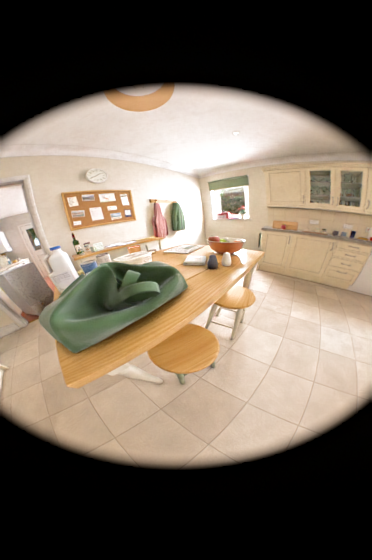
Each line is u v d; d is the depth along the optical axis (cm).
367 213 54.2
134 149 89.2
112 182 116.1
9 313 78.9
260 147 77.6
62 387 40.4
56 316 16.2
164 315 28.7
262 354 63.8
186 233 248.3
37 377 41.7
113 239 155.8
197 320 108.9
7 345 61.0
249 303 65.0
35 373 44.4
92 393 41.4
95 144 62.6
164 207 188.9
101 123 34.7
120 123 39.9
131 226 165.9
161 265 37.4
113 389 46.7
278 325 85.7
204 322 105.4
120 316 21.5
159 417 30.6
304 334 68.6
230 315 109.4
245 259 62.1
